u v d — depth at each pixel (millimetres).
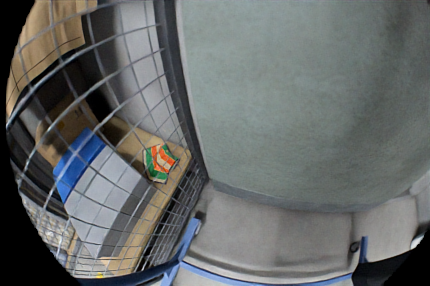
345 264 208
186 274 286
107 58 340
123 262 137
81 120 393
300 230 464
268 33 136
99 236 123
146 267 231
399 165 156
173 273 228
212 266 340
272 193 448
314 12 100
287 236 450
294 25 119
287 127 219
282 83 172
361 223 376
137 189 278
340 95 148
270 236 462
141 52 280
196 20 148
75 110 350
